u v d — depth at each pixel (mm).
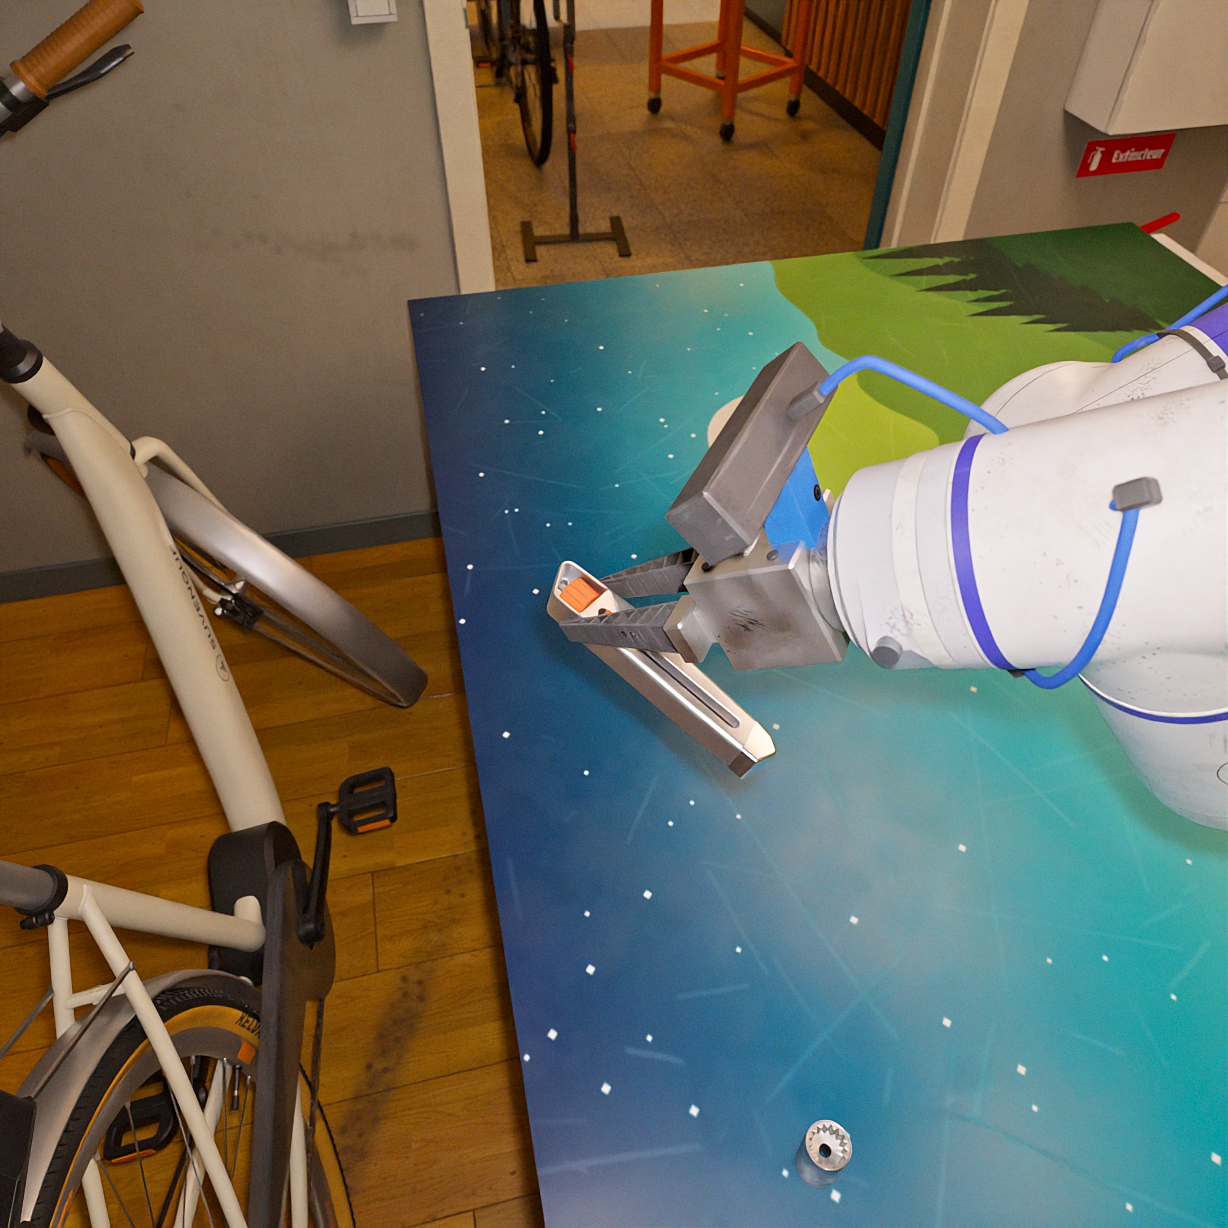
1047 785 846
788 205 3405
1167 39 1557
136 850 1590
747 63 4544
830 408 1260
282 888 1152
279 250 1613
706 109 4099
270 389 1796
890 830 813
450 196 1603
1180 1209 617
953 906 765
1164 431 314
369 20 1372
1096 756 868
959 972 727
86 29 863
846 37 3852
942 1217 614
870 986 719
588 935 747
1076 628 337
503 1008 1406
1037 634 347
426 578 2050
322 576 2055
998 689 923
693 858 795
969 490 352
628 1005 709
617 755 868
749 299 1468
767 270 1536
